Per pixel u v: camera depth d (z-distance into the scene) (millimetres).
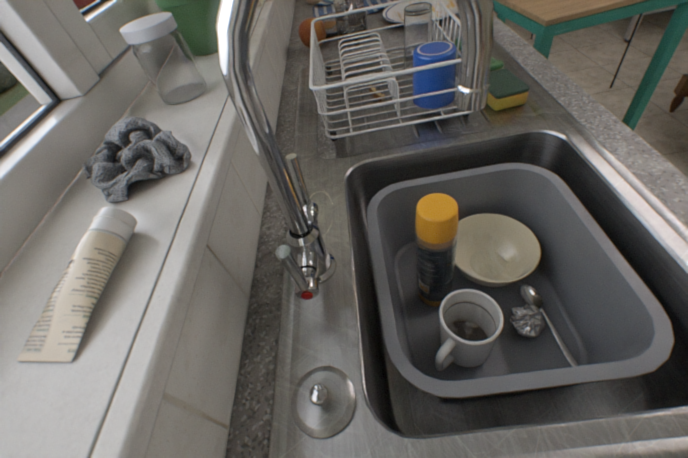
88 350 246
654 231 407
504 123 613
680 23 1004
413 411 476
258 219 533
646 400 436
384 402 462
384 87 786
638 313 392
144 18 476
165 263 293
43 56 414
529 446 290
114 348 243
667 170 469
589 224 467
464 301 497
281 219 541
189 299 283
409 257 650
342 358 370
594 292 461
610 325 437
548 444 289
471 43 249
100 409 215
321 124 717
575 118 580
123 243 300
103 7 540
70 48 444
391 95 702
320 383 349
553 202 535
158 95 557
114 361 236
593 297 464
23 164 358
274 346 396
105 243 285
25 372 243
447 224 418
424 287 537
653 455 271
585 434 289
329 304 418
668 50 1062
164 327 249
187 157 387
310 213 448
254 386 369
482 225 620
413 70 543
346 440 317
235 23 227
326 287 436
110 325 258
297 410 336
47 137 391
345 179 579
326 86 554
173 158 396
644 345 366
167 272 284
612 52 2435
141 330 250
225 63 246
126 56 554
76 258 276
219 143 415
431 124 652
